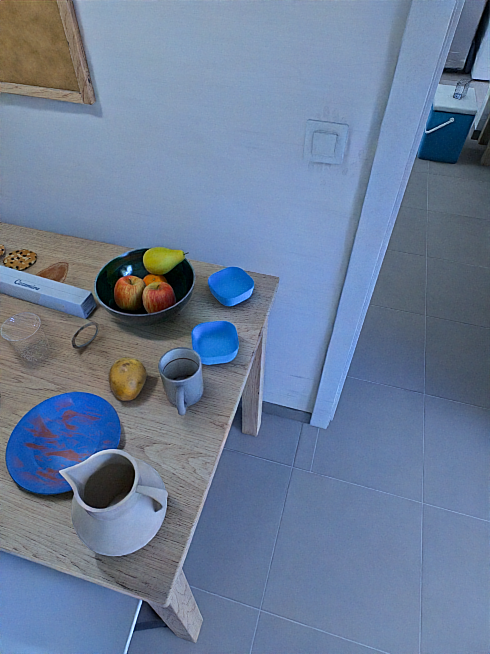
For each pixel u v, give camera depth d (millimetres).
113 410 848
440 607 1290
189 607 986
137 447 817
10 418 856
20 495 757
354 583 1329
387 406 1742
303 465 1576
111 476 735
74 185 1159
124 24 833
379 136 839
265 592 1312
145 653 1212
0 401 881
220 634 1242
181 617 914
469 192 2791
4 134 1102
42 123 1046
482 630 1253
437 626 1258
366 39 742
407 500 1496
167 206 1122
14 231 1255
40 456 798
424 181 2876
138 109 951
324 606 1289
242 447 1621
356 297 1149
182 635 1162
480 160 3067
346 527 1436
